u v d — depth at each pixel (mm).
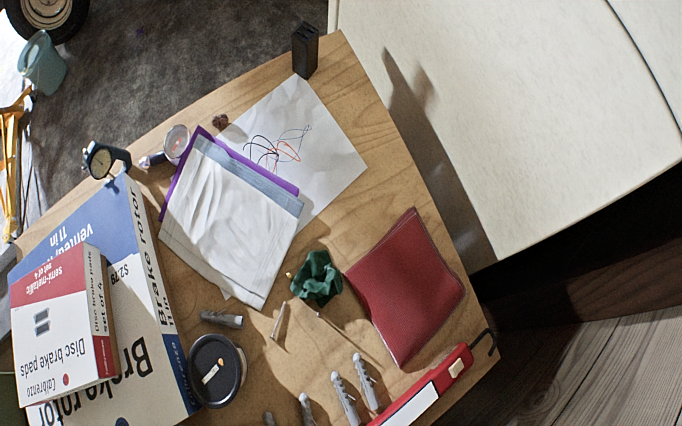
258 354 409
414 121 589
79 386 256
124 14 1702
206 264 433
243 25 1661
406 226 459
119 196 376
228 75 1557
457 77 420
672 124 147
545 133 300
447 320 432
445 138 509
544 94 282
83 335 271
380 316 420
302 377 404
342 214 468
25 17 1263
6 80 1567
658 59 143
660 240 278
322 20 1689
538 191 341
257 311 425
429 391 375
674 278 252
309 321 425
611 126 211
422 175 637
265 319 422
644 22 144
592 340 393
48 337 265
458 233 574
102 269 335
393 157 498
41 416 283
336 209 470
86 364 263
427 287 437
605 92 206
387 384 405
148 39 1631
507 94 338
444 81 453
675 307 253
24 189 1332
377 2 540
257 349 411
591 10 189
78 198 454
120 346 324
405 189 484
